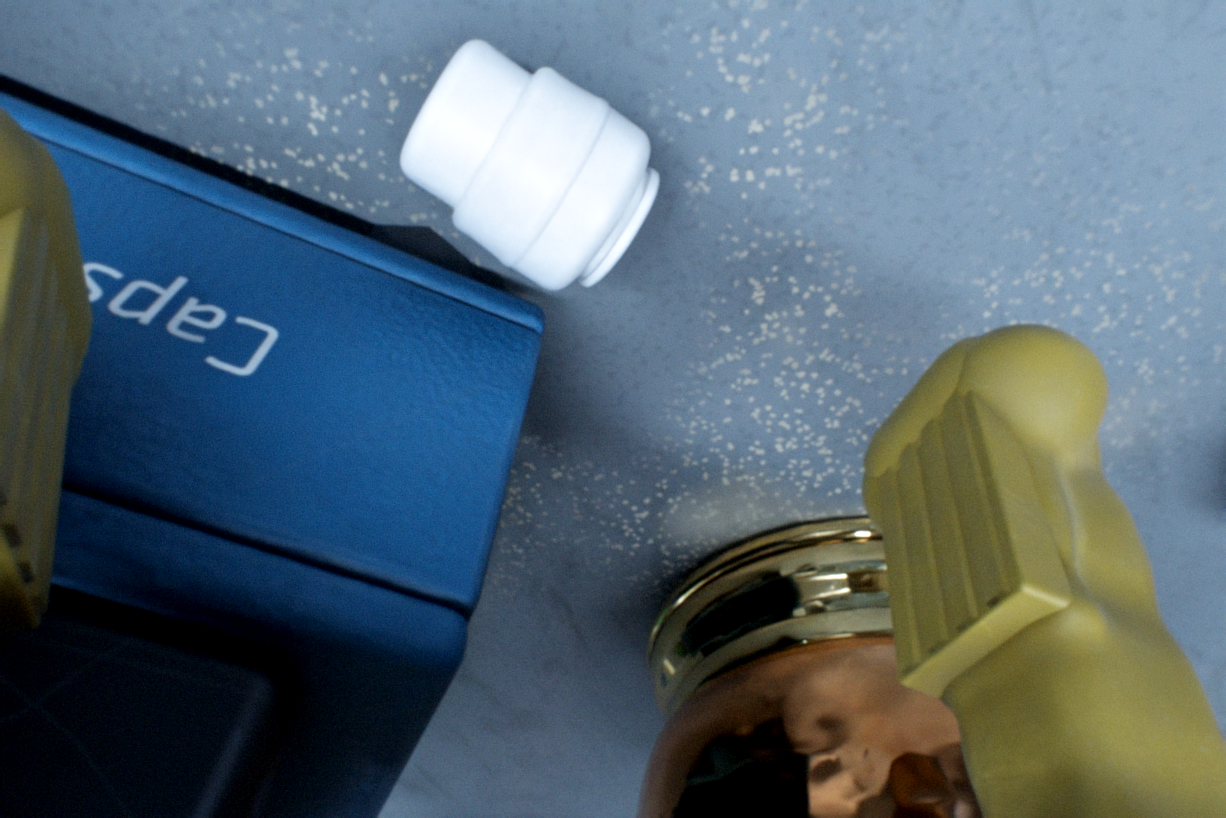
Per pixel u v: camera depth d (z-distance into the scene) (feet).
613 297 0.481
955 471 0.297
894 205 0.429
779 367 0.505
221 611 0.256
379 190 0.448
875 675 0.485
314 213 0.461
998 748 0.245
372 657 0.266
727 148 0.417
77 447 0.268
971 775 0.254
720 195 0.434
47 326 0.224
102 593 0.253
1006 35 0.371
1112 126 0.394
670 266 0.464
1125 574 0.267
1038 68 0.379
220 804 0.225
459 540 0.303
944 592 0.277
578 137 0.344
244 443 0.296
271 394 0.317
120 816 0.212
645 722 0.809
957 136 0.403
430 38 0.393
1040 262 0.444
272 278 0.366
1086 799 0.210
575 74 0.398
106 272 0.326
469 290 0.421
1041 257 0.442
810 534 0.582
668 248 0.457
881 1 0.366
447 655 0.270
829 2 0.368
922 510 0.307
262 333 0.339
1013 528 0.255
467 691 0.797
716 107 0.403
